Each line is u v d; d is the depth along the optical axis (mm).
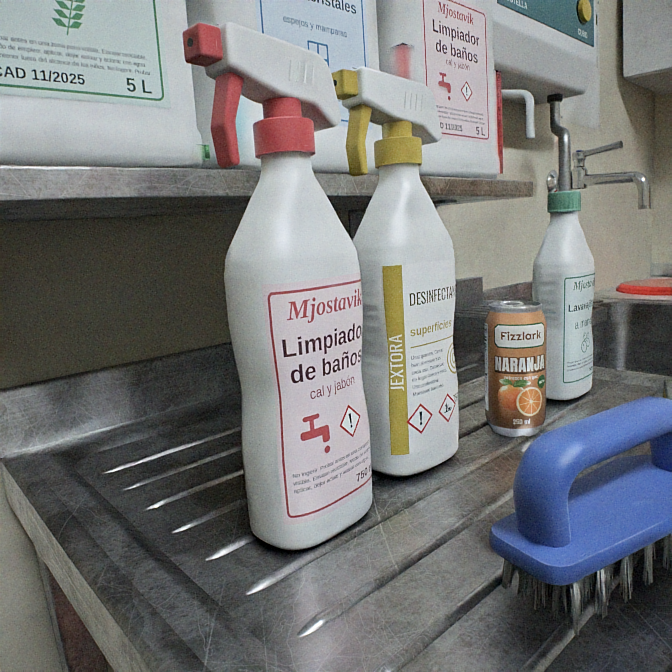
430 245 384
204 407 595
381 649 238
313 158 469
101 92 348
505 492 368
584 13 880
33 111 323
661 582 267
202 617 257
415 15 541
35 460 469
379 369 393
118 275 552
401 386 387
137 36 359
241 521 359
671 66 1211
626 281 1342
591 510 271
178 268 596
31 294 499
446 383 412
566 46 869
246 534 342
